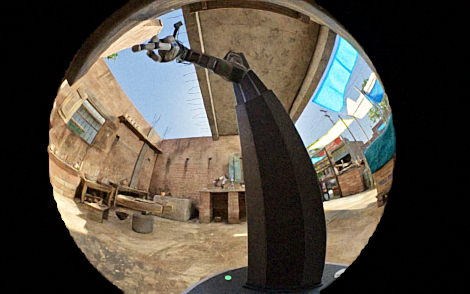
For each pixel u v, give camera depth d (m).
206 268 0.413
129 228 0.750
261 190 0.274
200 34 1.097
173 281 0.228
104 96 1.309
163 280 0.211
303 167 0.229
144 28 0.871
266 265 0.150
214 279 0.168
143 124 2.930
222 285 0.139
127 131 2.239
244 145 0.388
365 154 0.458
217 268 0.420
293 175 0.238
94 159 1.187
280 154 0.288
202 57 0.309
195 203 2.699
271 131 0.341
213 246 0.800
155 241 0.684
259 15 0.772
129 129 2.314
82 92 0.645
